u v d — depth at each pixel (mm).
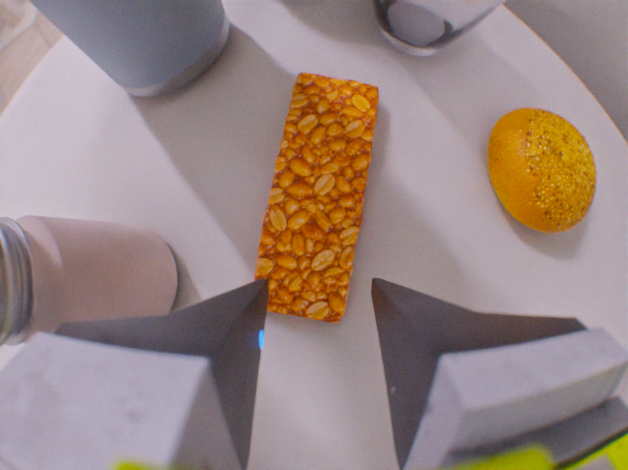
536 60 167
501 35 168
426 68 166
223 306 73
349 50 168
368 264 158
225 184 162
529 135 131
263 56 168
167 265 145
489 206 159
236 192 162
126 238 121
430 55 167
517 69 166
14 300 57
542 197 130
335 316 142
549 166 125
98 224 111
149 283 127
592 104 164
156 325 57
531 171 130
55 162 166
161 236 161
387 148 162
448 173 161
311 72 167
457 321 59
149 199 162
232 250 159
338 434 151
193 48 138
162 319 61
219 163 163
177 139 165
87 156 166
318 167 147
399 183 161
